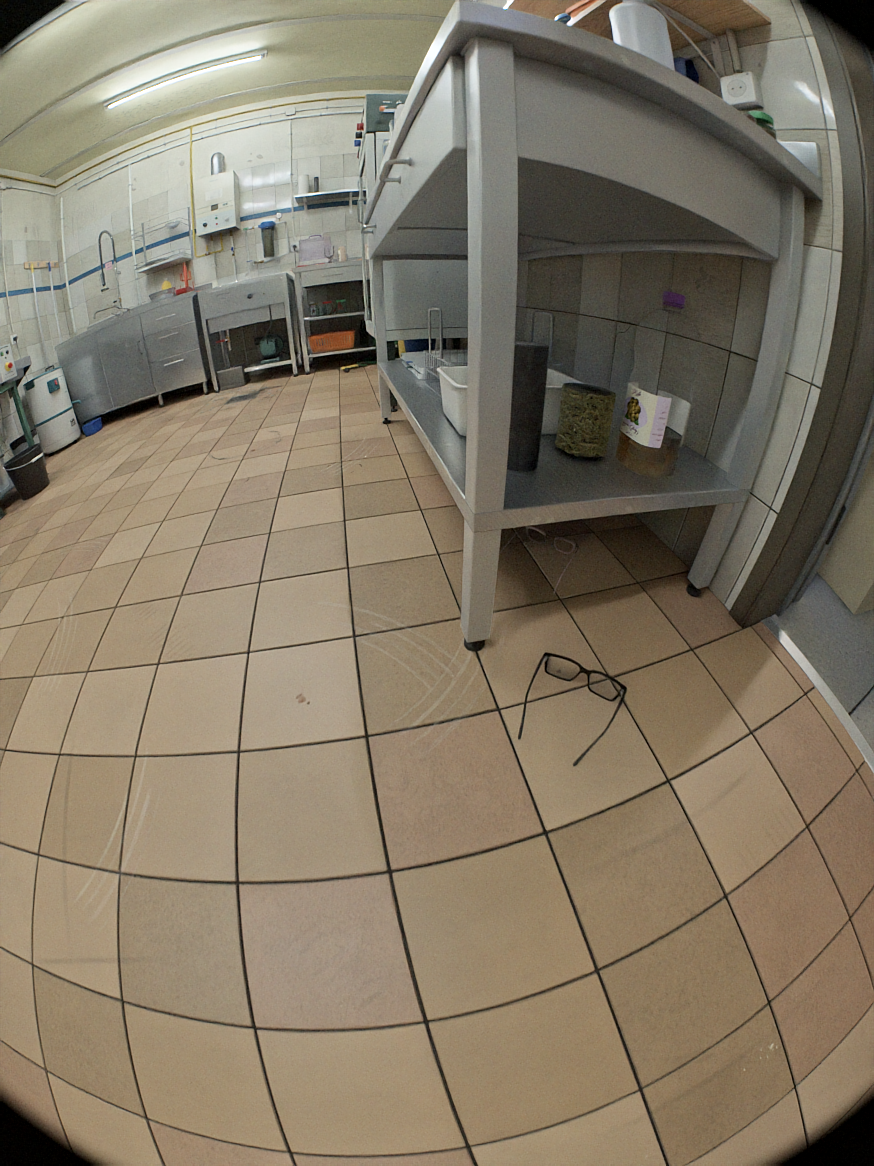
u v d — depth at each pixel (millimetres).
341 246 2384
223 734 519
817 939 185
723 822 379
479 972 280
